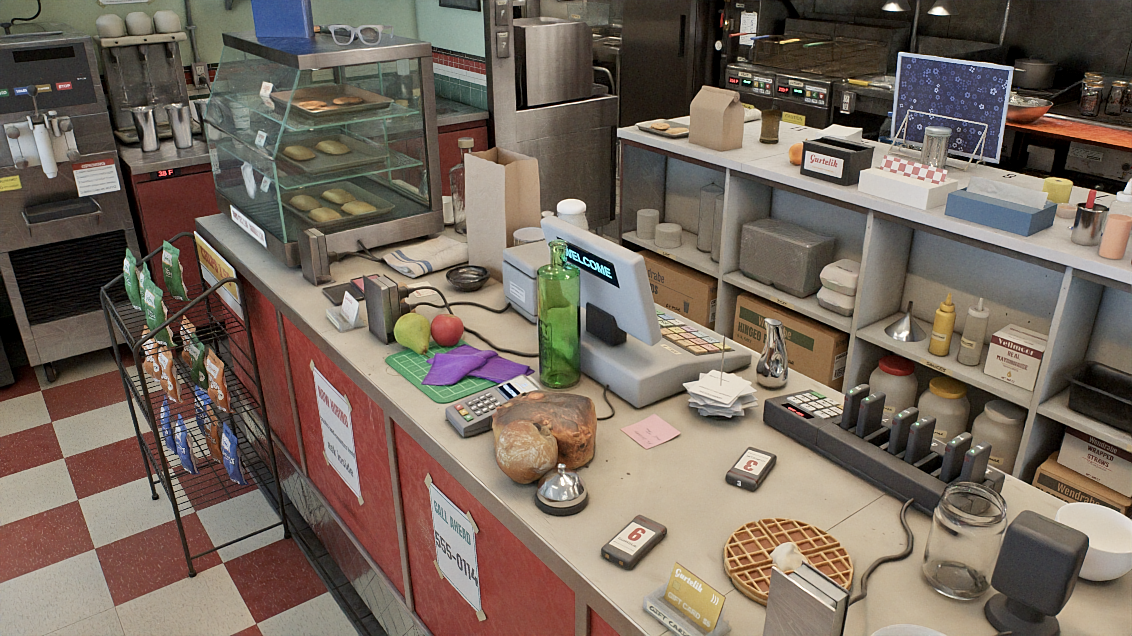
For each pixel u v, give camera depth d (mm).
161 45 3728
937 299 2805
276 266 2222
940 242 2742
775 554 1164
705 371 1626
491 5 3995
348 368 1747
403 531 1814
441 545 1656
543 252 1903
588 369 1656
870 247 2685
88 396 3420
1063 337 2301
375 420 1787
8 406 3349
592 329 1673
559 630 1332
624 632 1106
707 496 1322
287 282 2122
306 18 2284
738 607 1106
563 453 1366
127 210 3403
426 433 1491
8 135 3000
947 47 4863
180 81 3825
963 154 2968
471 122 4223
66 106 3149
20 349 3806
